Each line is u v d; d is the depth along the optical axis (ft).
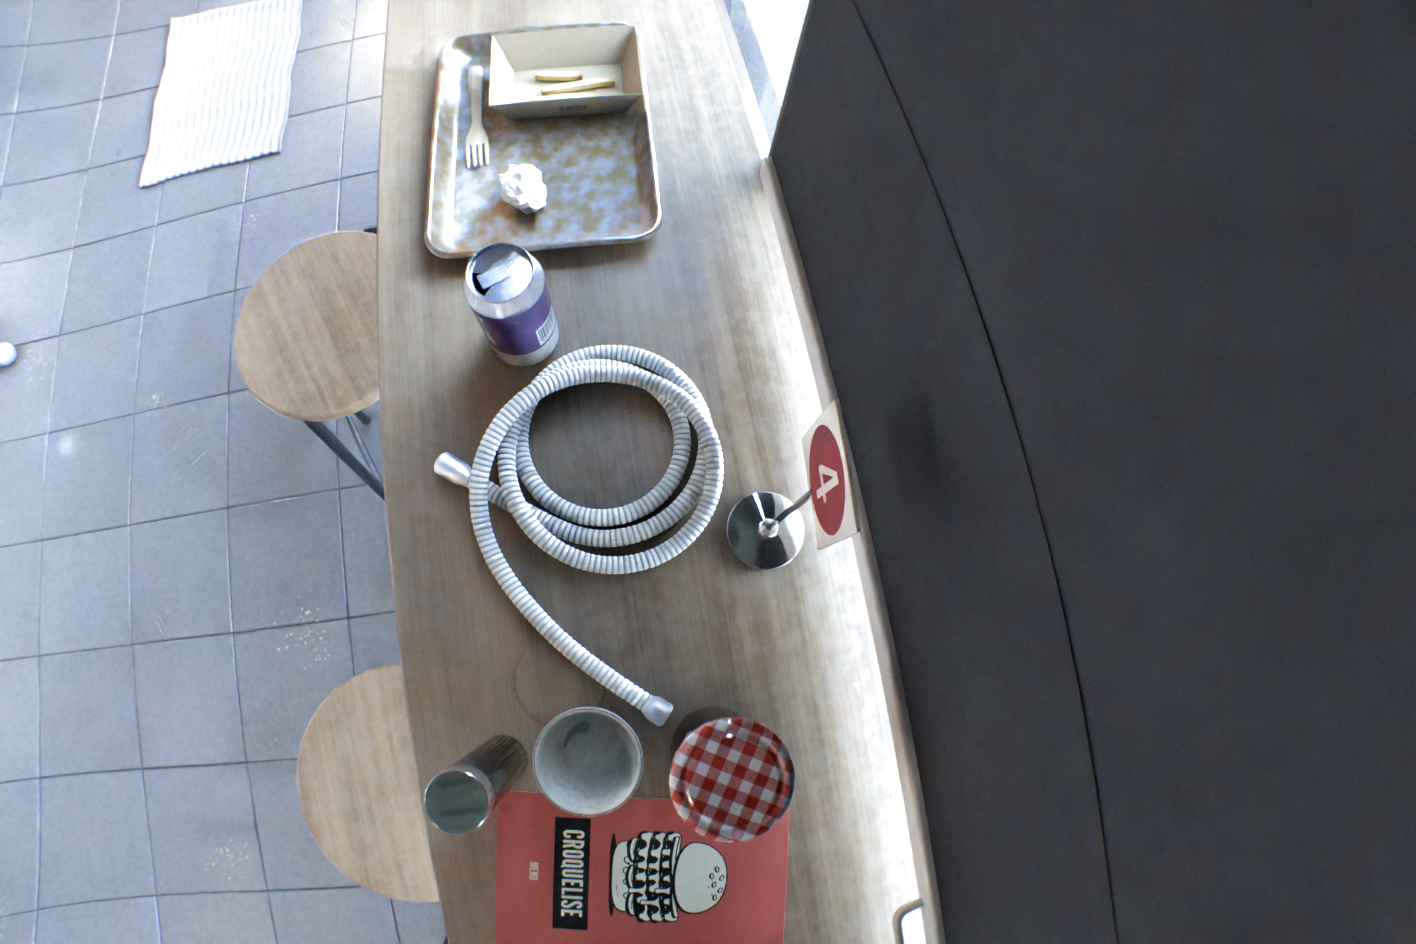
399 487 1.797
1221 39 0.460
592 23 2.154
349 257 3.006
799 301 1.781
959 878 1.280
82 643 4.431
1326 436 0.442
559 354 1.917
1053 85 0.684
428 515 1.784
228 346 5.112
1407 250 0.368
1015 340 0.893
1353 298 0.404
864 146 1.241
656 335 1.948
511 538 1.783
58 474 4.743
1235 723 0.562
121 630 4.489
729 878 1.596
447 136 2.054
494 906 1.547
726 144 2.137
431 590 1.736
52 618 4.455
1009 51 0.744
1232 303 0.515
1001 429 0.965
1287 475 0.484
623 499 1.826
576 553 1.721
